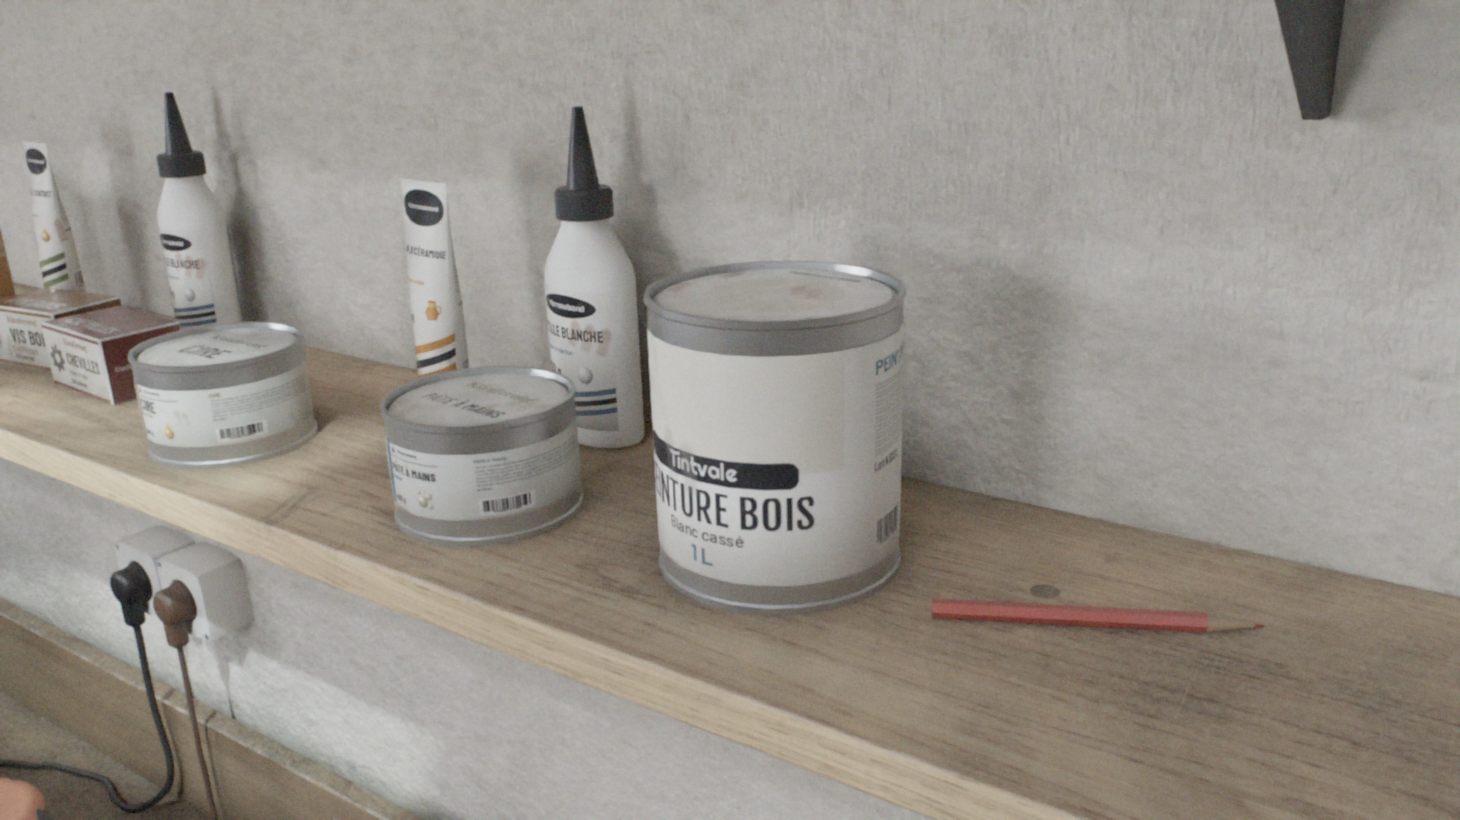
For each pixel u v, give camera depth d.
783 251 0.635
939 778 0.394
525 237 0.743
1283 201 0.487
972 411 0.597
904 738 0.410
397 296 0.831
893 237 0.595
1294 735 0.405
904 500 0.600
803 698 0.435
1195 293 0.518
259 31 0.835
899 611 0.493
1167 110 0.503
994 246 0.565
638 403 0.677
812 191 0.614
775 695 0.437
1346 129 0.467
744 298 0.499
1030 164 0.544
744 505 0.480
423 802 1.003
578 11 0.668
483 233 0.764
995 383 0.586
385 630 0.961
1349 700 0.423
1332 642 0.460
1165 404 0.540
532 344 0.767
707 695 0.447
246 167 0.890
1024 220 0.553
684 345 0.472
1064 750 0.400
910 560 0.537
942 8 0.547
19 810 0.920
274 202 0.882
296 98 0.833
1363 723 0.410
